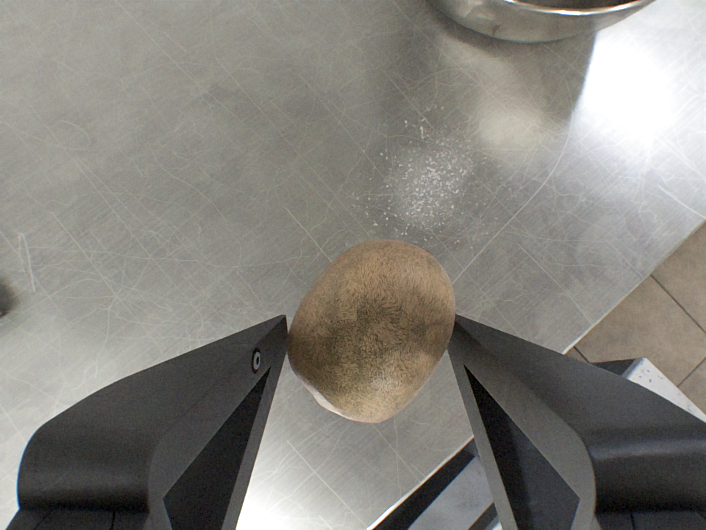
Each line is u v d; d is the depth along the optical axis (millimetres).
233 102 439
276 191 420
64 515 69
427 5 466
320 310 121
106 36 453
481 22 381
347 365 114
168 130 431
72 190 417
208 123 434
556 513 98
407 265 118
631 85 450
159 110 436
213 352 109
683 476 66
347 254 130
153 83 442
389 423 378
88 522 68
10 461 366
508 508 101
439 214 418
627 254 412
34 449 71
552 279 406
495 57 454
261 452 371
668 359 1287
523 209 420
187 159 425
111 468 69
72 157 424
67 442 71
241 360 106
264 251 407
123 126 432
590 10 339
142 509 69
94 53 448
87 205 414
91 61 446
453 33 460
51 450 70
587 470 68
